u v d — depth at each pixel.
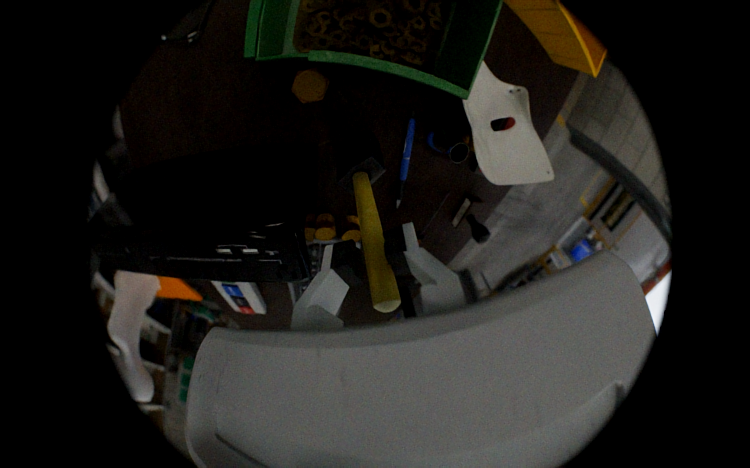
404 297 0.478
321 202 0.252
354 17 0.084
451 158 0.200
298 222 0.108
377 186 0.251
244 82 0.115
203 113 0.118
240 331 0.062
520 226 2.134
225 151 0.152
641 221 1.152
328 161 0.209
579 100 0.783
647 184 0.360
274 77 0.123
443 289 0.057
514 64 0.132
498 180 0.182
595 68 0.061
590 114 0.727
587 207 2.287
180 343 1.770
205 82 0.096
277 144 0.177
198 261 0.103
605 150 0.684
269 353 0.051
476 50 0.086
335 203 0.259
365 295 0.508
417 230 0.338
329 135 0.185
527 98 0.145
